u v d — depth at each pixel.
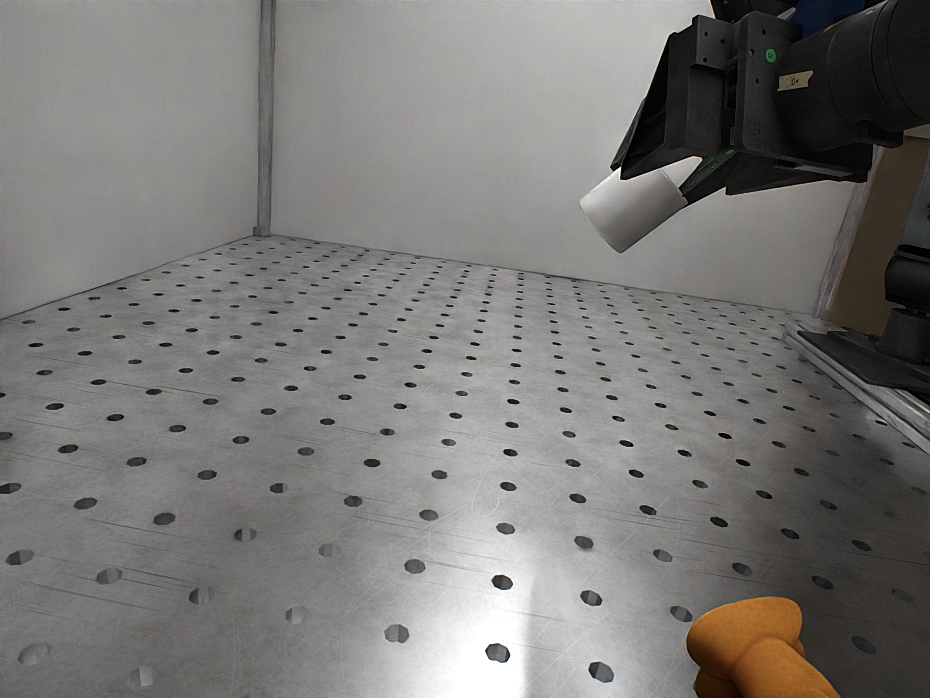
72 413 0.446
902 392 0.651
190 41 0.849
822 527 0.428
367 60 1.068
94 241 0.719
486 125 1.081
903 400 0.626
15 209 0.596
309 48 1.073
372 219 1.162
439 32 1.040
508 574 0.341
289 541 0.344
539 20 1.016
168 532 0.338
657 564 0.366
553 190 1.105
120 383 0.503
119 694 0.241
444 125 1.090
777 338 0.924
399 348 0.669
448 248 1.163
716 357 0.787
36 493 0.354
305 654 0.272
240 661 0.264
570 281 1.126
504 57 1.041
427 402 0.545
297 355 0.612
